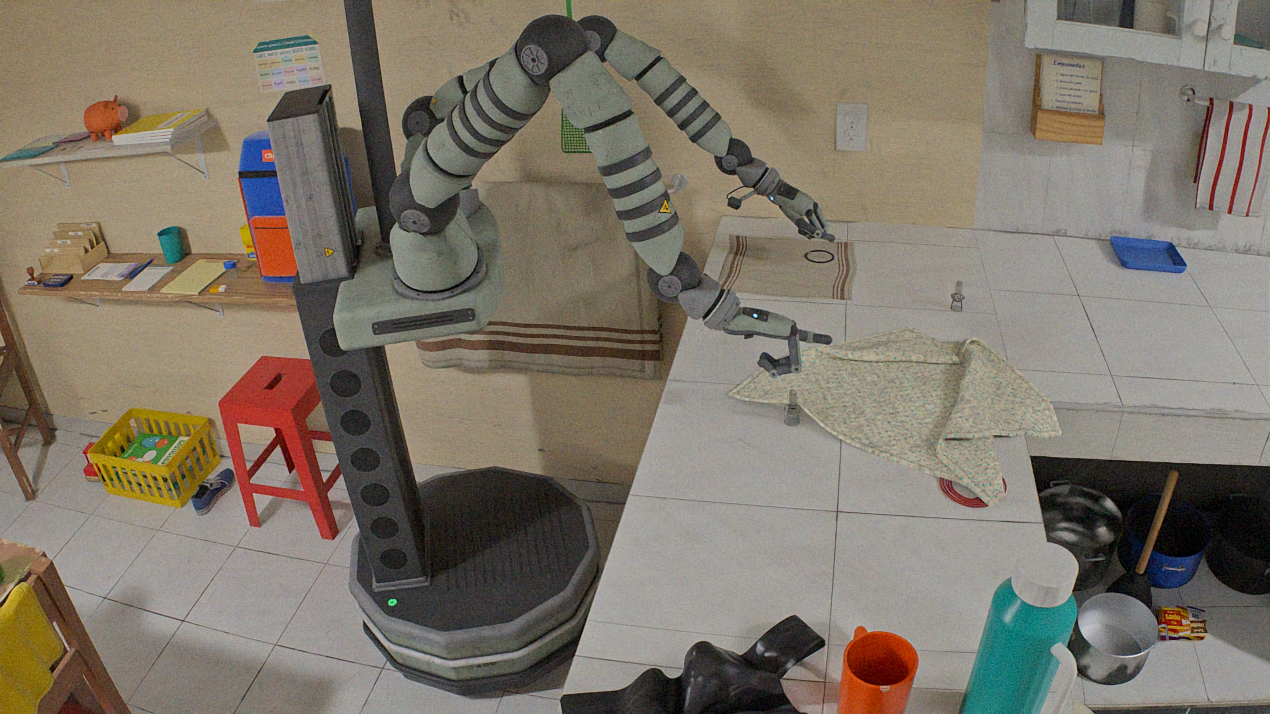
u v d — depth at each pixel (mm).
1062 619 811
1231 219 1926
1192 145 1857
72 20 2237
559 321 2326
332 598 2424
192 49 2228
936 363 1596
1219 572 2110
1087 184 1976
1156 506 2280
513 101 1287
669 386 1584
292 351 2702
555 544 2212
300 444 2475
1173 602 2081
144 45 2245
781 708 996
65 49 2292
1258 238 1930
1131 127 1881
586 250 2206
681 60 2030
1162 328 1669
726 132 1852
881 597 1139
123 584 2450
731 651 1055
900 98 1974
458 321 1627
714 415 1505
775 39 1963
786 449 1417
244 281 2375
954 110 1961
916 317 1747
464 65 2130
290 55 2192
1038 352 1617
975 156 2005
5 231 2716
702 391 1566
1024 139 1958
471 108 1328
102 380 2976
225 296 2303
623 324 2291
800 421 1478
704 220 2226
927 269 1921
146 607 2371
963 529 1235
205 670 2179
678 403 1539
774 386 1561
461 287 1616
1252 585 2035
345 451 1887
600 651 1090
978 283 1858
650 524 1287
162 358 2845
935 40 1888
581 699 1016
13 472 2725
